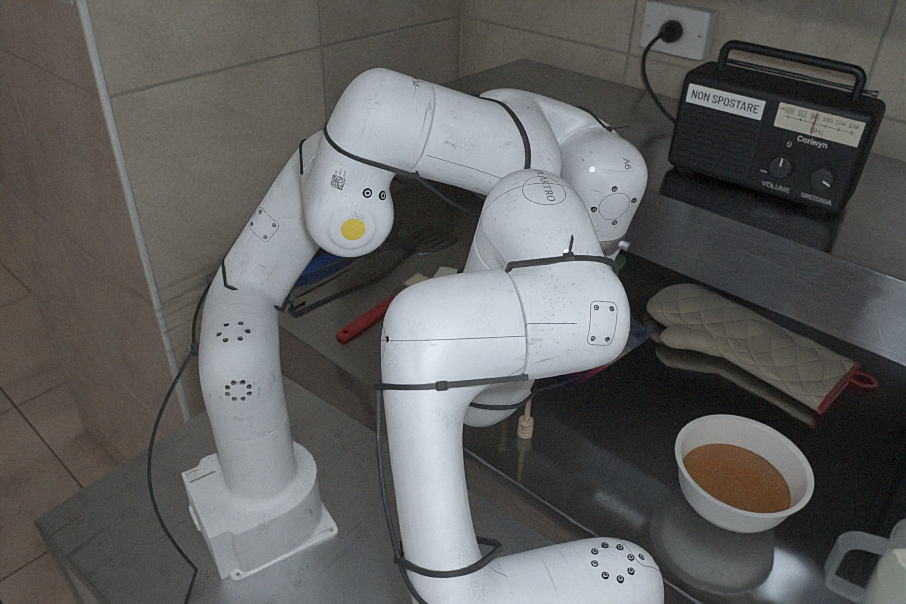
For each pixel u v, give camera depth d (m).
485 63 1.484
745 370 1.052
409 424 0.423
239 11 1.075
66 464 1.992
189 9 1.011
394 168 0.557
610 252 0.673
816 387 0.981
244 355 0.640
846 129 0.791
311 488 0.762
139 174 1.058
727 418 0.856
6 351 2.407
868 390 1.021
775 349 1.044
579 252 0.466
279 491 0.745
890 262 0.764
